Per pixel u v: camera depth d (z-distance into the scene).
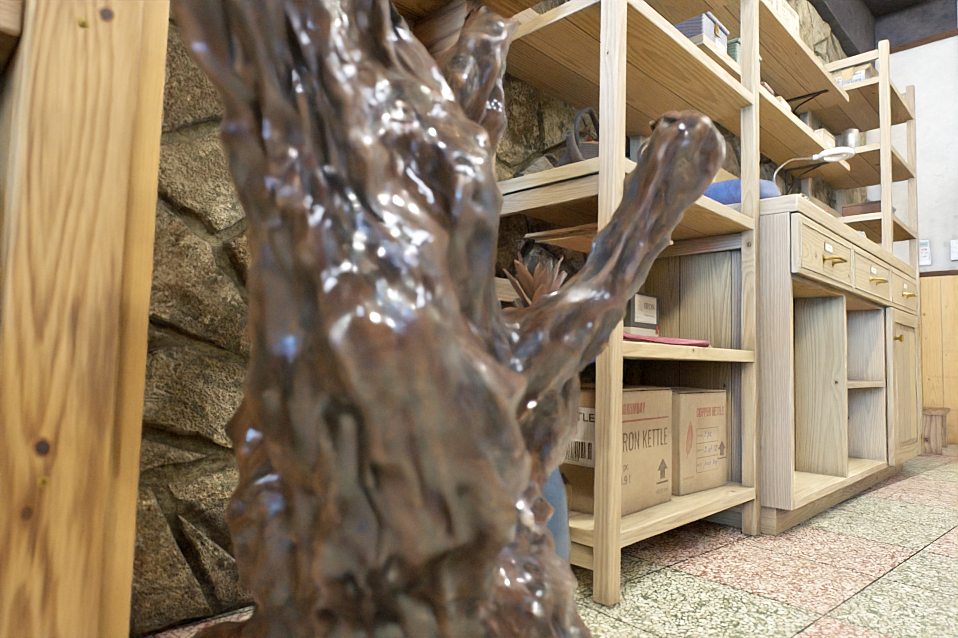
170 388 0.914
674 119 0.681
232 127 0.400
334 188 0.404
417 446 0.405
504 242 1.440
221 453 0.976
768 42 2.346
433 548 0.419
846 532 1.572
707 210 1.385
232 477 0.981
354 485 0.426
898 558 1.365
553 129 1.600
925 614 1.054
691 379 1.696
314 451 0.437
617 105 1.109
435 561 0.449
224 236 1.001
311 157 0.397
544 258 1.544
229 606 0.983
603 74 1.128
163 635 0.898
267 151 0.403
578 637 0.601
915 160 3.155
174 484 0.922
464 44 0.818
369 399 0.378
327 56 0.401
